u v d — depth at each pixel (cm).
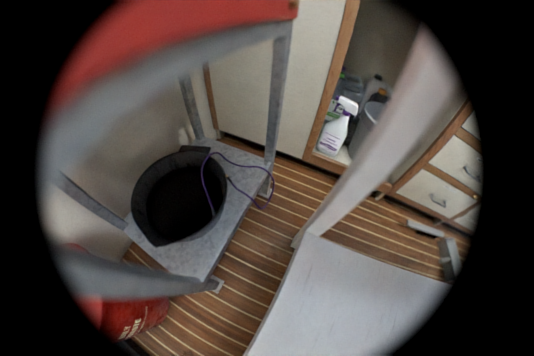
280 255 61.1
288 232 66.7
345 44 35.9
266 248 62.6
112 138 39.8
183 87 47.9
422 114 11.8
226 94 68.9
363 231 66.6
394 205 74.4
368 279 35.4
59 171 5.3
